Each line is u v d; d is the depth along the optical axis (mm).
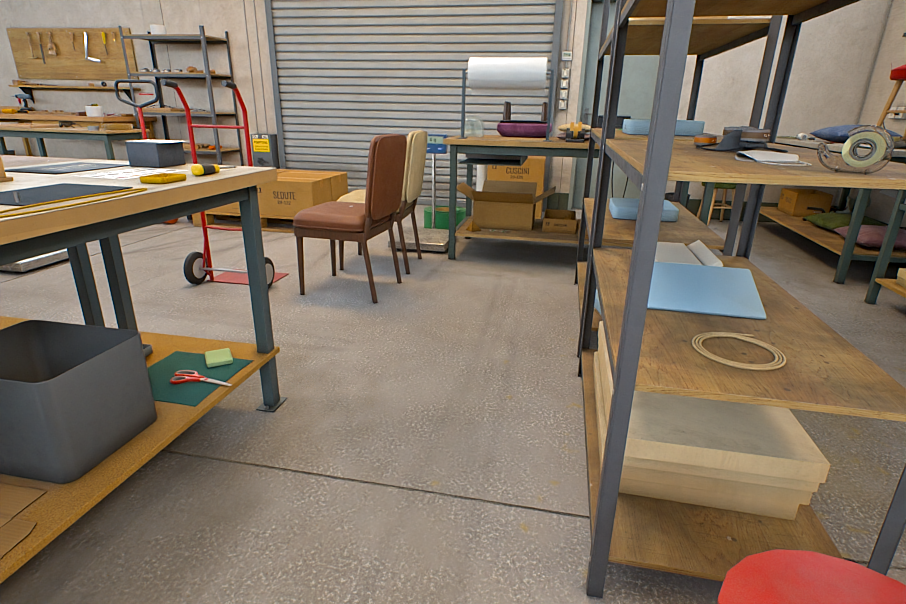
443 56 5434
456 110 5587
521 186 4209
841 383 1021
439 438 1751
